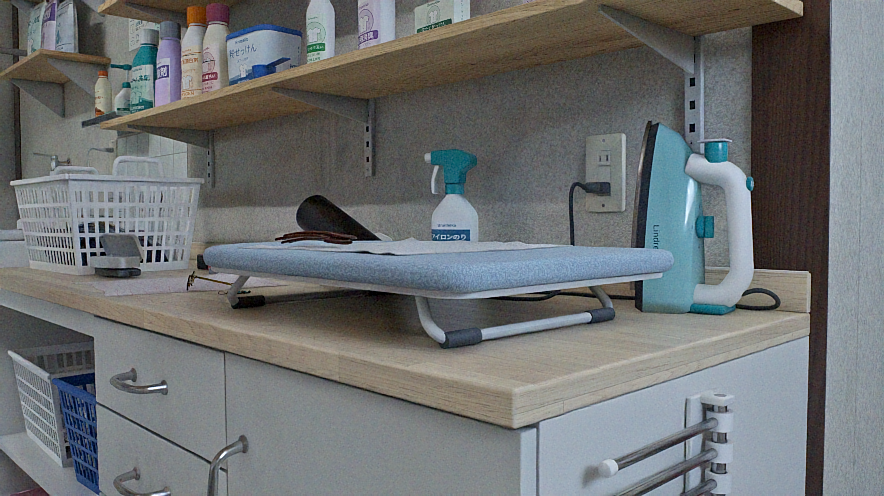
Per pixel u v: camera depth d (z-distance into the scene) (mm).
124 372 1094
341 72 1248
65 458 1606
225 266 907
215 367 876
